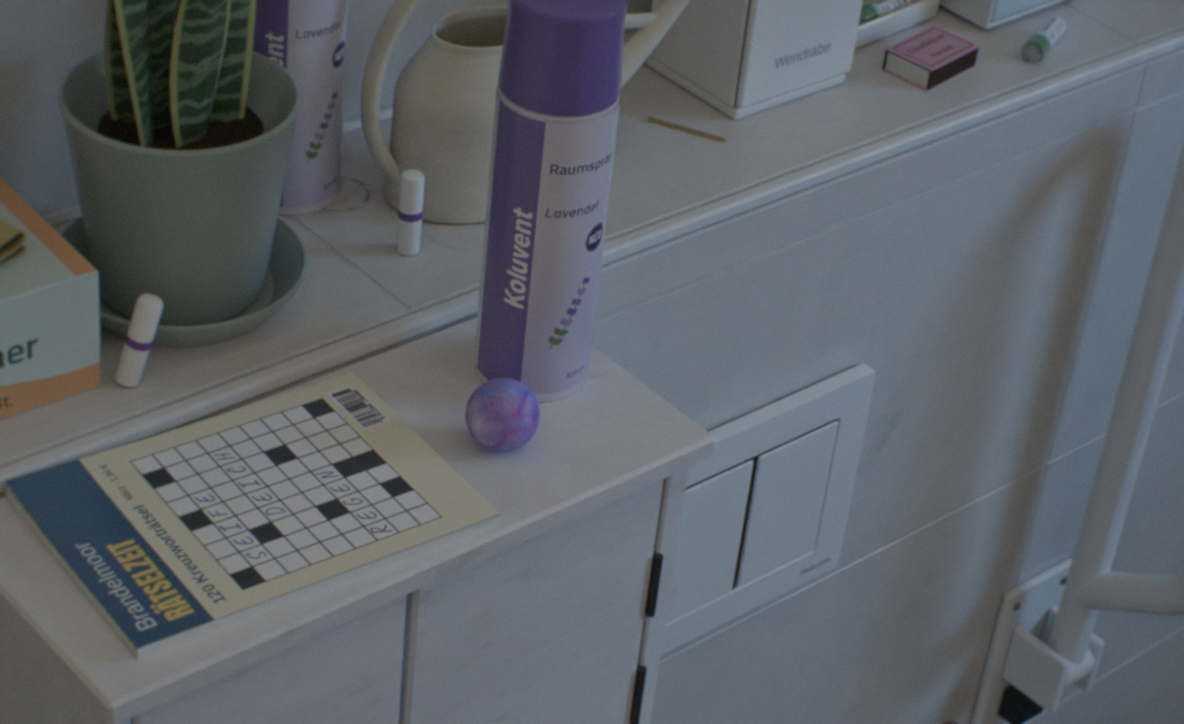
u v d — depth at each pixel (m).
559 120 1.137
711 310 1.431
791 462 1.544
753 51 1.445
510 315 1.203
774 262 1.448
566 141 1.143
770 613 1.652
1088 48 1.601
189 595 1.077
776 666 1.694
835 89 1.519
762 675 1.687
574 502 1.171
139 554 1.097
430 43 1.312
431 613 1.160
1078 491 1.866
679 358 1.434
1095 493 1.793
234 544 1.109
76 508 1.118
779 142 1.457
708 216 1.384
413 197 1.294
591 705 1.295
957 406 1.677
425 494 1.152
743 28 1.440
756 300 1.456
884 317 1.559
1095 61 1.587
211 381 1.207
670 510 1.250
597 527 1.215
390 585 1.109
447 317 1.279
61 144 1.291
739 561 1.622
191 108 1.192
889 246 1.521
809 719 1.765
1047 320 1.700
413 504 1.145
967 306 1.619
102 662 1.045
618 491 1.190
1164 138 1.681
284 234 1.288
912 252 1.542
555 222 1.169
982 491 1.763
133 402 1.186
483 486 1.171
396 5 1.281
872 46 1.572
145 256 1.199
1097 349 1.771
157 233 1.188
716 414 1.489
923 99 1.519
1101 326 1.757
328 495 1.145
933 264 1.565
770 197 1.413
